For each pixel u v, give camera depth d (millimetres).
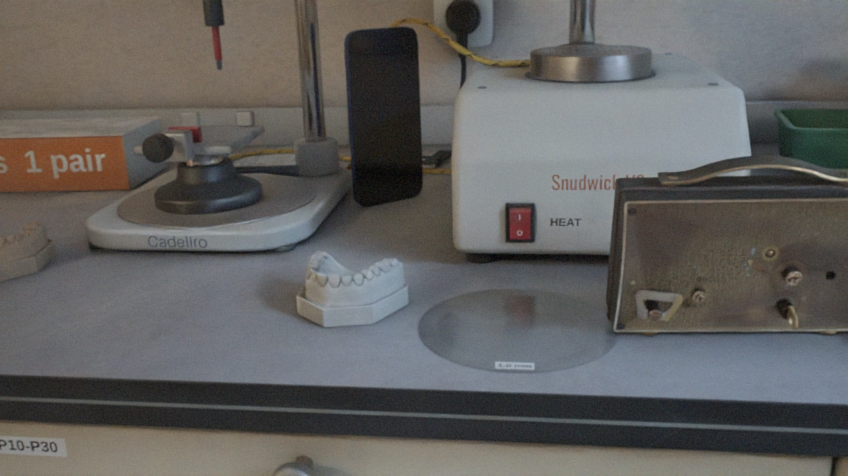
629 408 428
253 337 513
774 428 421
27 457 516
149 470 506
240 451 493
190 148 666
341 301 523
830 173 454
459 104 609
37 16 1084
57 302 579
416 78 778
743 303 480
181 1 1052
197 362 482
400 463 481
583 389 436
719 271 471
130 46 1080
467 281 592
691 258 467
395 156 786
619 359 468
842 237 456
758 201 448
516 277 596
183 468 502
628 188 462
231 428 465
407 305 553
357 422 453
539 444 465
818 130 809
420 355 481
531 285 580
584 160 577
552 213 591
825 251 461
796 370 449
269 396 455
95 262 658
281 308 555
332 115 1054
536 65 661
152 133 933
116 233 666
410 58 769
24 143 864
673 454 456
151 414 469
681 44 989
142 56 1082
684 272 472
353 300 523
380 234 703
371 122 762
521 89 611
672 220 456
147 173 918
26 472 519
